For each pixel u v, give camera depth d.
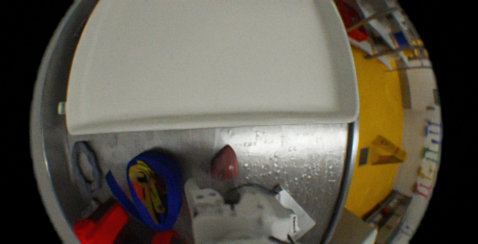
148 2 0.154
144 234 0.196
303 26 0.195
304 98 0.206
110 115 0.169
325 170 0.228
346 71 0.185
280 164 0.213
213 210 0.081
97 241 0.075
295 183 0.221
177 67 0.178
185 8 0.168
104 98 0.164
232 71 0.189
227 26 0.181
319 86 0.208
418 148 1.009
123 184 0.184
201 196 0.093
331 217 0.248
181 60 0.178
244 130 0.201
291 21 0.192
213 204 0.084
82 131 0.126
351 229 0.545
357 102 0.176
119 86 0.167
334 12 0.162
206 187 0.202
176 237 0.193
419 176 0.794
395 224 0.702
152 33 0.166
